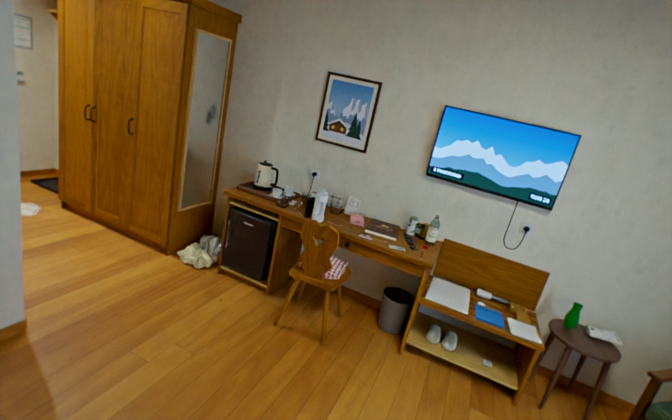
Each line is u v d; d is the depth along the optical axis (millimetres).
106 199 3450
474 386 2544
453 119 2669
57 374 1942
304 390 2193
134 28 2944
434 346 2681
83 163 3481
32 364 1968
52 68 4248
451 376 2592
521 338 2344
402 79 2816
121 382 1976
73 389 1880
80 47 3209
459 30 2604
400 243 2696
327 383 2284
